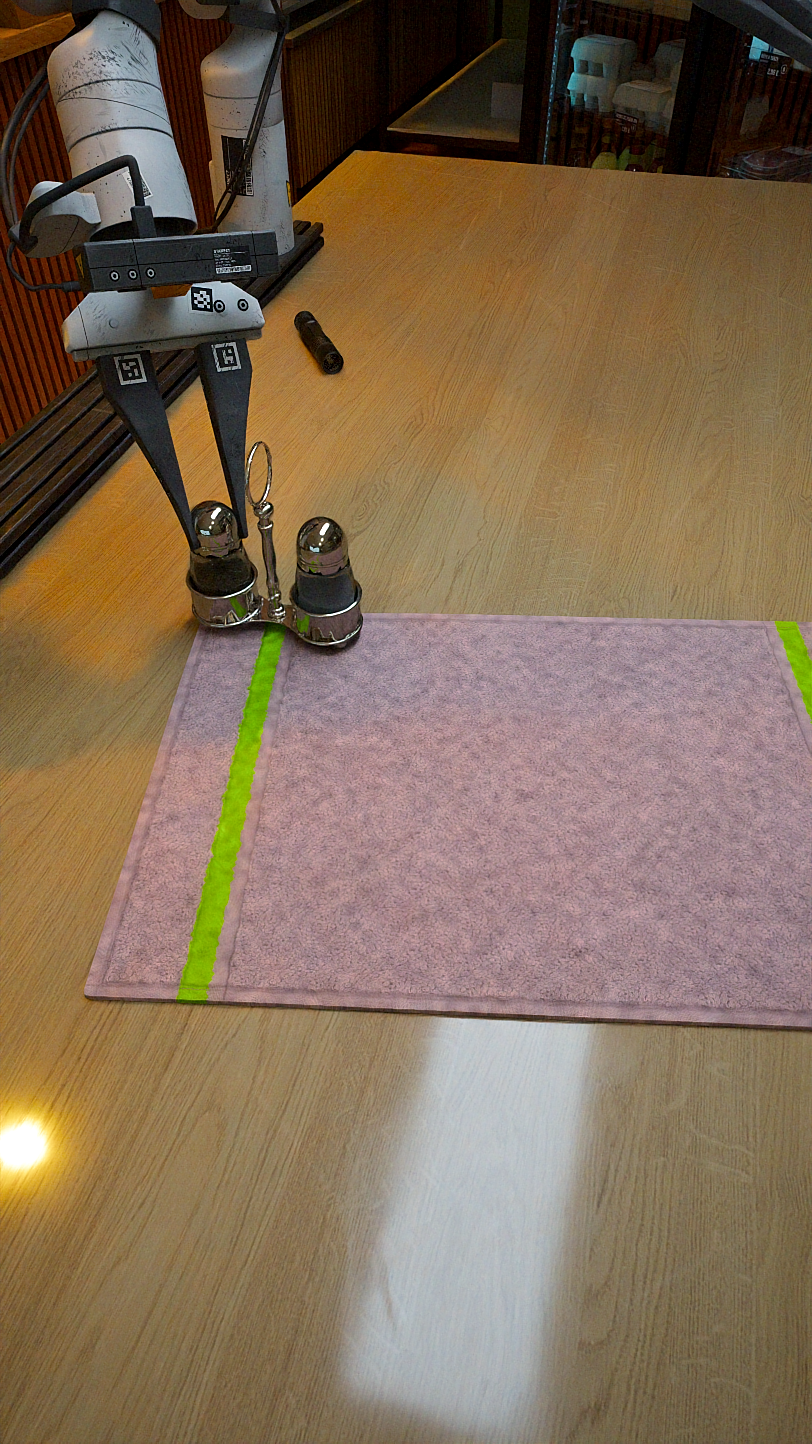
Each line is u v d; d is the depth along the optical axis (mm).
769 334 1120
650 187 1501
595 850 587
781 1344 410
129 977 528
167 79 2841
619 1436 388
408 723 666
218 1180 456
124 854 593
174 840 595
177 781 629
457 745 651
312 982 525
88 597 777
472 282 1240
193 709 678
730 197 1462
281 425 977
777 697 682
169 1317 417
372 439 956
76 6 591
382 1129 473
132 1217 446
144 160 601
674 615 755
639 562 806
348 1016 515
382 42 3970
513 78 4226
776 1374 402
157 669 714
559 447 942
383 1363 405
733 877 573
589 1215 445
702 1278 427
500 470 913
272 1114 478
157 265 576
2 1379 403
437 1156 463
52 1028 512
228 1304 421
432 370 1063
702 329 1132
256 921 553
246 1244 437
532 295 1209
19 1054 502
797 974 527
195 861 583
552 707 677
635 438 953
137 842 594
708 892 565
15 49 2222
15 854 593
